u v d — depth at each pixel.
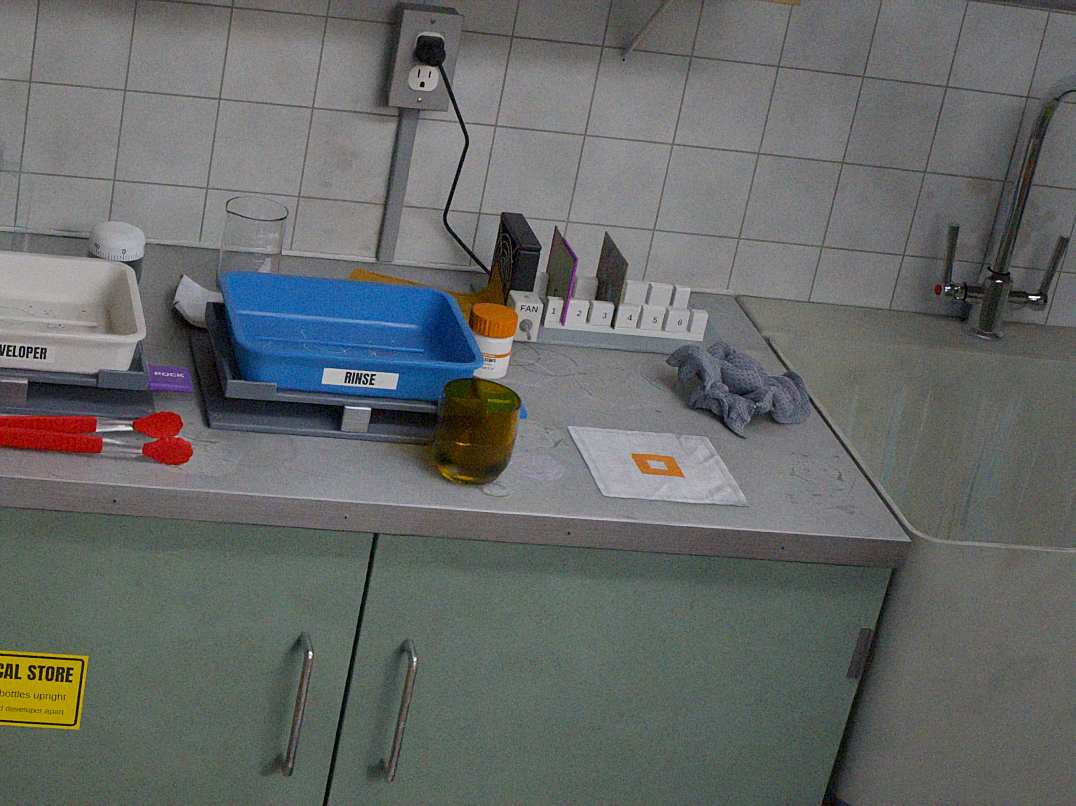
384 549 2.317
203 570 2.312
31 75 2.699
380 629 2.358
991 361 2.827
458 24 2.668
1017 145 2.826
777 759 2.468
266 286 2.523
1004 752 2.487
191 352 2.533
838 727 2.456
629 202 2.823
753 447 2.493
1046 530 2.927
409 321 2.550
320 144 2.762
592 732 2.433
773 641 2.401
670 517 2.321
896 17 2.742
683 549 2.323
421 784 2.445
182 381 2.373
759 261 2.870
